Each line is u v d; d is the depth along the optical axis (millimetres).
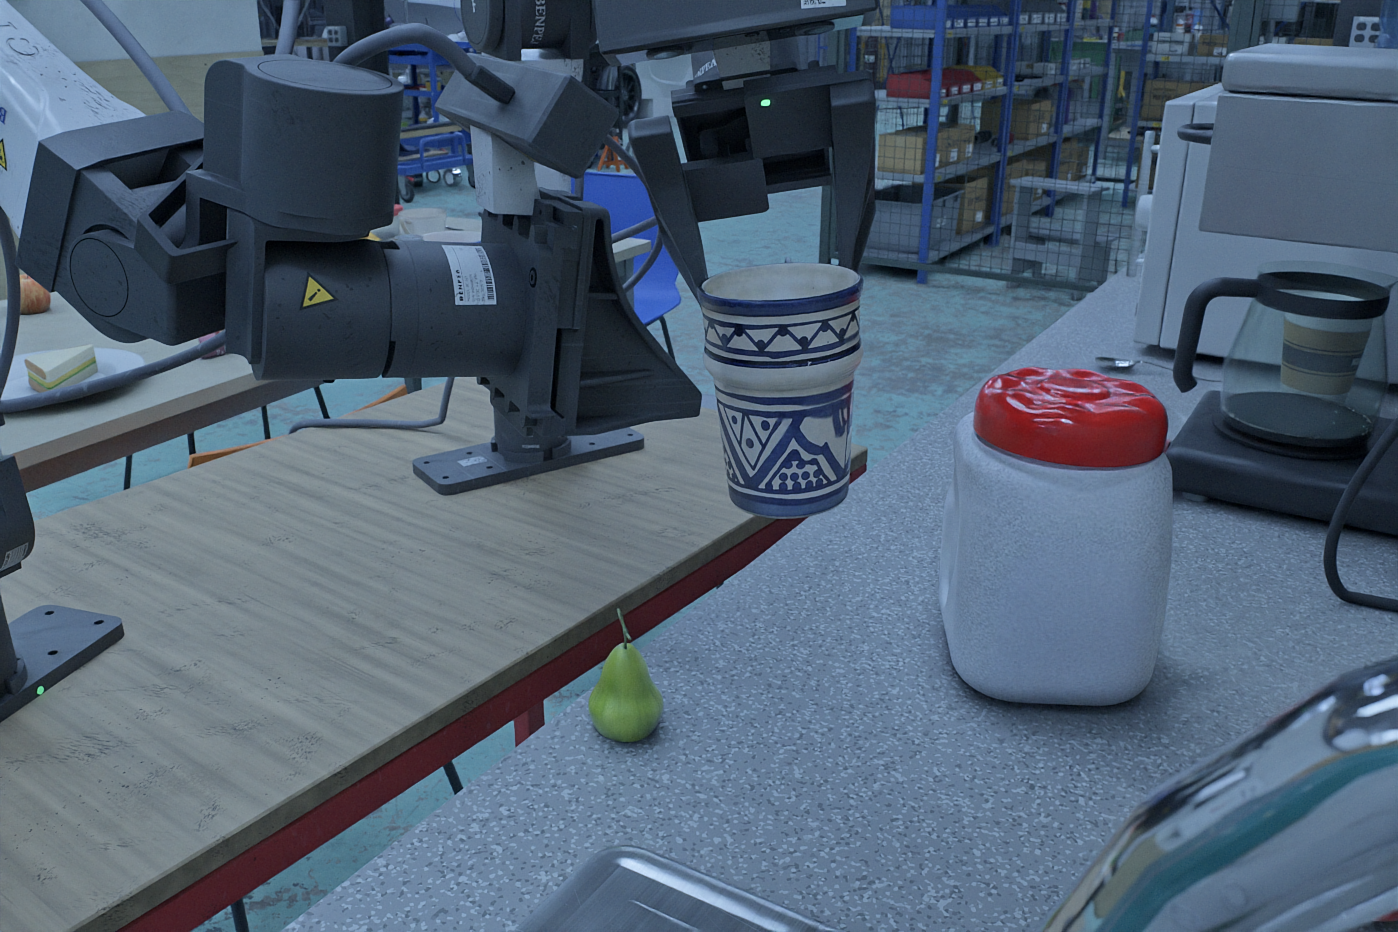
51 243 478
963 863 582
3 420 628
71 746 651
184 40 4609
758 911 546
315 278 452
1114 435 646
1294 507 950
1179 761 660
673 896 557
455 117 506
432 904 554
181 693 702
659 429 1126
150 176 507
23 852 570
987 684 696
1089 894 141
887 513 971
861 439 3708
